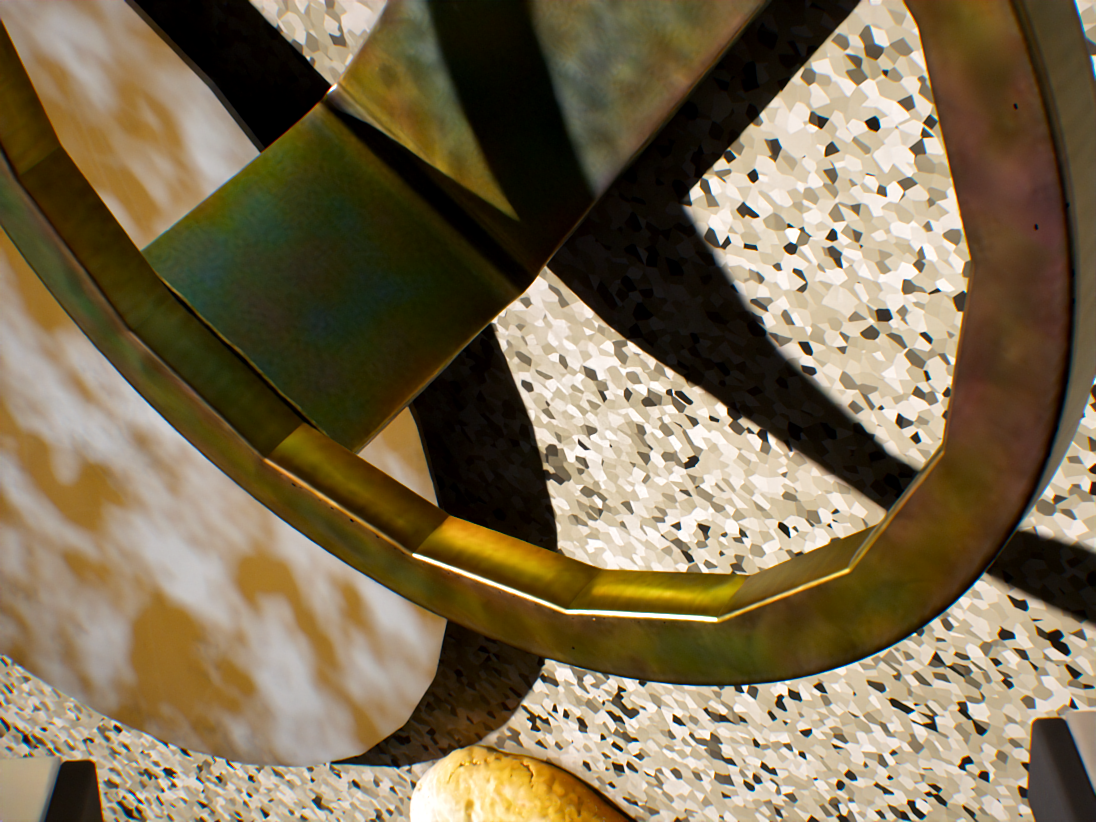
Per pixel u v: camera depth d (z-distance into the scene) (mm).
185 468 419
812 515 334
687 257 316
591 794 415
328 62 335
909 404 308
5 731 557
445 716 432
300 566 415
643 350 334
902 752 356
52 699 531
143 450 424
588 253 328
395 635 401
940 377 302
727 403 330
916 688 345
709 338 324
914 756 355
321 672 427
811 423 322
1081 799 128
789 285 308
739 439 333
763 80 288
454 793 426
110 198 379
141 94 349
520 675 408
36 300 413
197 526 430
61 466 446
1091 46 257
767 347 318
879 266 296
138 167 369
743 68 289
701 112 298
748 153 297
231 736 460
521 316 345
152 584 454
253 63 346
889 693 349
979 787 351
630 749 401
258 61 345
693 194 308
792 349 315
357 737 428
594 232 324
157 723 475
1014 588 319
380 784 463
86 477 443
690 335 326
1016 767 342
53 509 459
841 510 330
